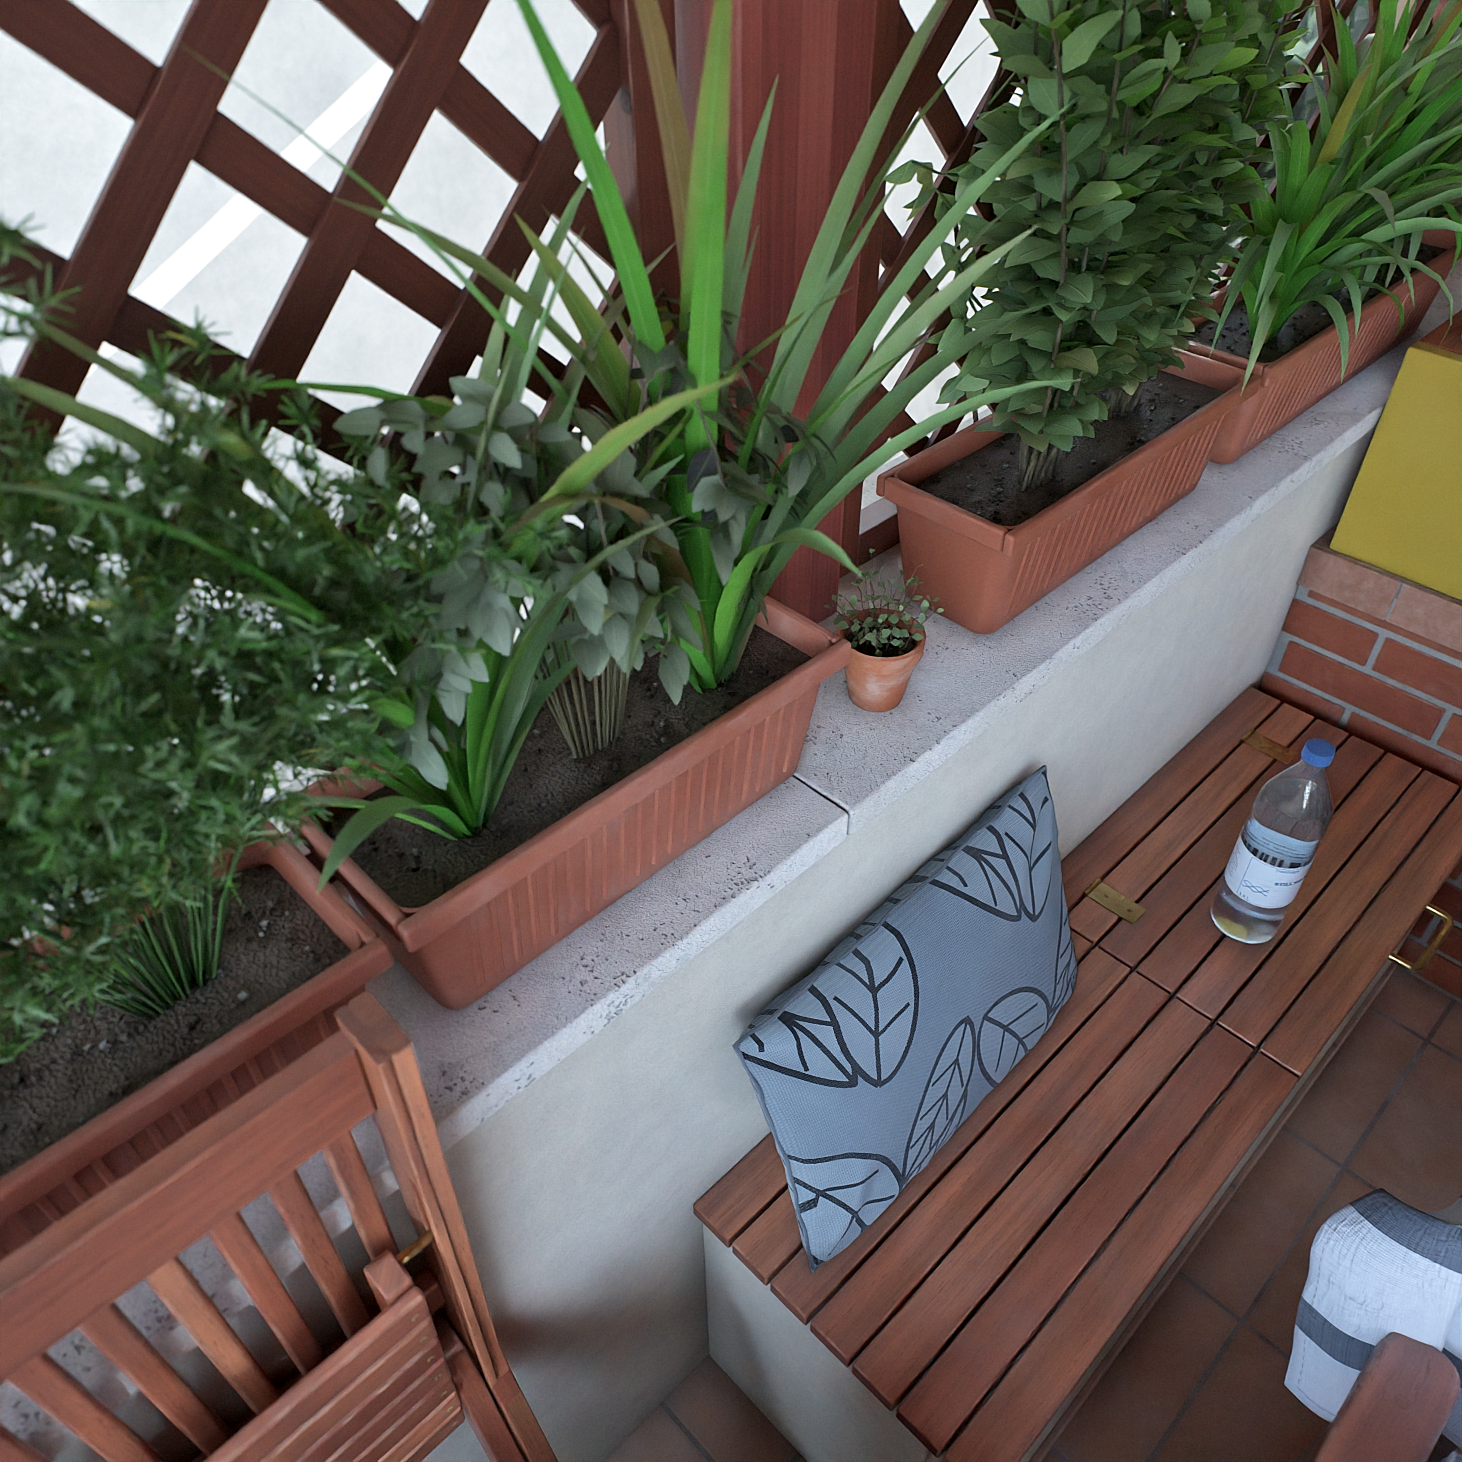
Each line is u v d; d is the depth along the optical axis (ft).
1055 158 3.115
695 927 3.078
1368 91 4.316
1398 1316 3.196
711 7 2.653
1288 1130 5.954
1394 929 5.063
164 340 2.257
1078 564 4.239
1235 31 3.286
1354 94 3.799
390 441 2.693
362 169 2.344
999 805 4.288
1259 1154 5.598
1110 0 2.756
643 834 3.000
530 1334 3.709
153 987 2.389
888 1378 3.716
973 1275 3.958
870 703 3.694
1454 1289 3.050
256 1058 2.363
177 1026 2.373
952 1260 3.996
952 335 3.788
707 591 2.956
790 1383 4.467
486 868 2.579
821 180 3.042
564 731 2.873
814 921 3.742
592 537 2.508
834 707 3.746
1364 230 4.715
